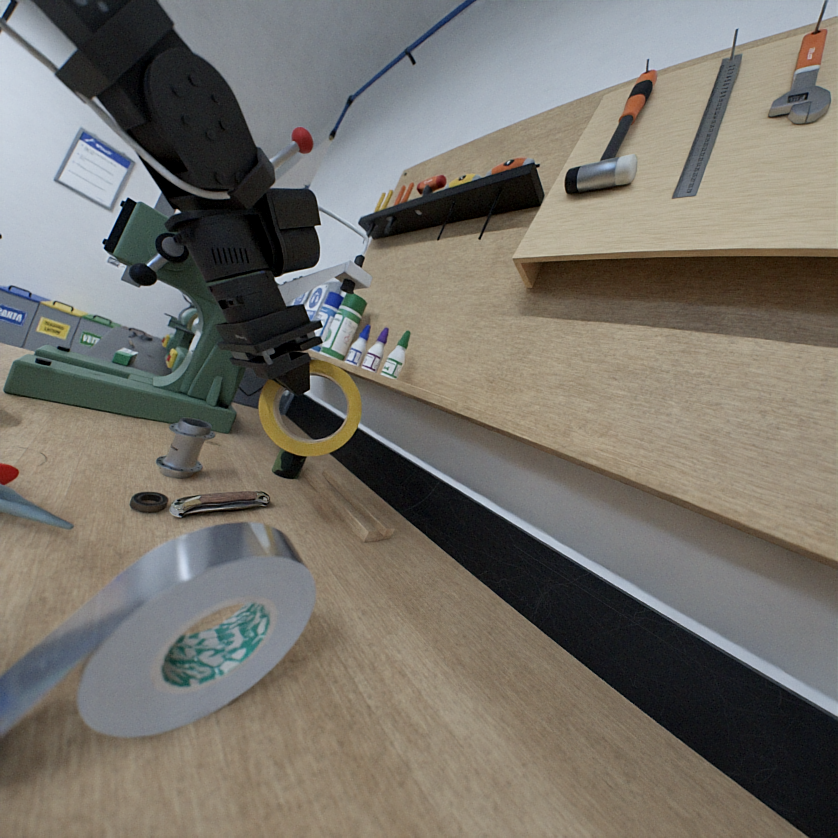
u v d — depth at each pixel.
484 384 0.487
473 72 0.851
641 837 0.149
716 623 0.263
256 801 0.112
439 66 1.025
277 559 0.139
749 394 0.279
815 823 0.175
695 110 0.356
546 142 0.548
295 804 0.116
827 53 0.281
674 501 0.266
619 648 0.285
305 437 0.763
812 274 0.267
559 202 0.423
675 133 0.358
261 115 1.989
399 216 0.717
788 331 0.270
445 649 0.248
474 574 0.403
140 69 0.141
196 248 0.207
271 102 1.842
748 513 0.192
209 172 0.179
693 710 0.238
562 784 0.168
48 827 0.080
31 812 0.081
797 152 0.258
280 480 0.445
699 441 0.295
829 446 0.234
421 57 1.173
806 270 0.271
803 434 0.247
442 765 0.156
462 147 0.727
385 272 0.787
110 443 0.332
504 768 0.167
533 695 0.234
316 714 0.157
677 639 0.260
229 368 0.533
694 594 0.279
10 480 0.201
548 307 0.450
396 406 0.640
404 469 0.539
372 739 0.156
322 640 0.207
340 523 0.394
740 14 0.387
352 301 0.709
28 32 1.434
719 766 0.217
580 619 0.313
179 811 0.099
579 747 0.199
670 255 0.299
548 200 0.439
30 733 0.099
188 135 0.162
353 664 0.199
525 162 0.485
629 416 0.343
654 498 0.323
